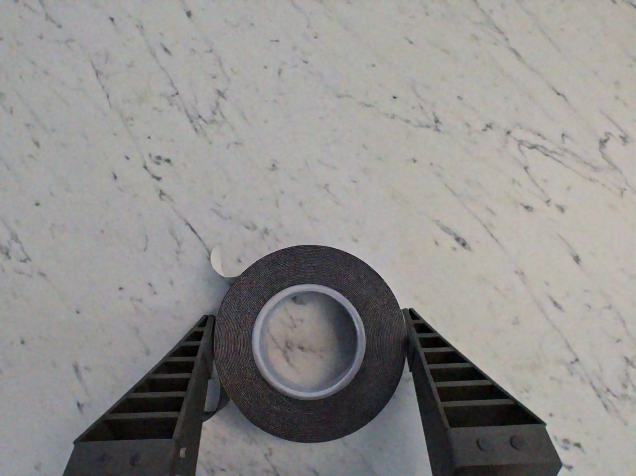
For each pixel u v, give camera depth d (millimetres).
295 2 234
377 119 222
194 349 180
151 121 228
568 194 211
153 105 229
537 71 221
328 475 196
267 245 214
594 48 222
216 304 211
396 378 181
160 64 233
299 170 220
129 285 215
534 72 221
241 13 235
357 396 181
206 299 212
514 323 203
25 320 215
